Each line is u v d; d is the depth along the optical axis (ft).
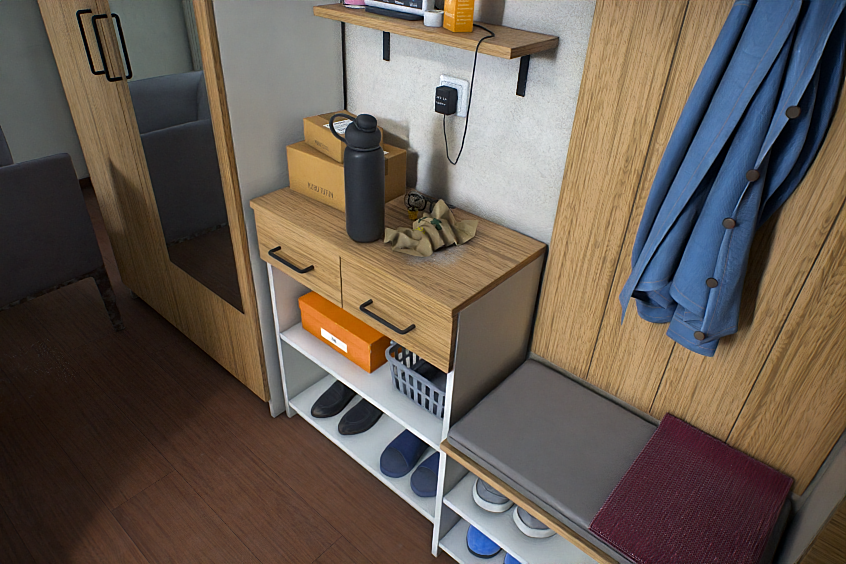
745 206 2.827
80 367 6.753
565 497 3.701
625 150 3.626
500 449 4.003
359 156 3.863
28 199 5.880
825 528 2.809
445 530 4.889
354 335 5.058
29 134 9.703
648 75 3.354
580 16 3.542
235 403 6.384
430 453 5.606
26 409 6.186
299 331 5.625
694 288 3.075
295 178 4.843
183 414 6.220
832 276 3.134
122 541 4.992
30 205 5.915
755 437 3.817
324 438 6.028
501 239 4.382
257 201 4.742
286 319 5.584
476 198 4.684
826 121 2.815
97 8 5.017
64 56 5.934
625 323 4.138
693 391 3.989
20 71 9.260
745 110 2.758
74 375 6.640
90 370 6.719
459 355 3.956
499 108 4.196
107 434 5.952
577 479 3.821
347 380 5.087
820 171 2.978
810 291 3.238
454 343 3.840
